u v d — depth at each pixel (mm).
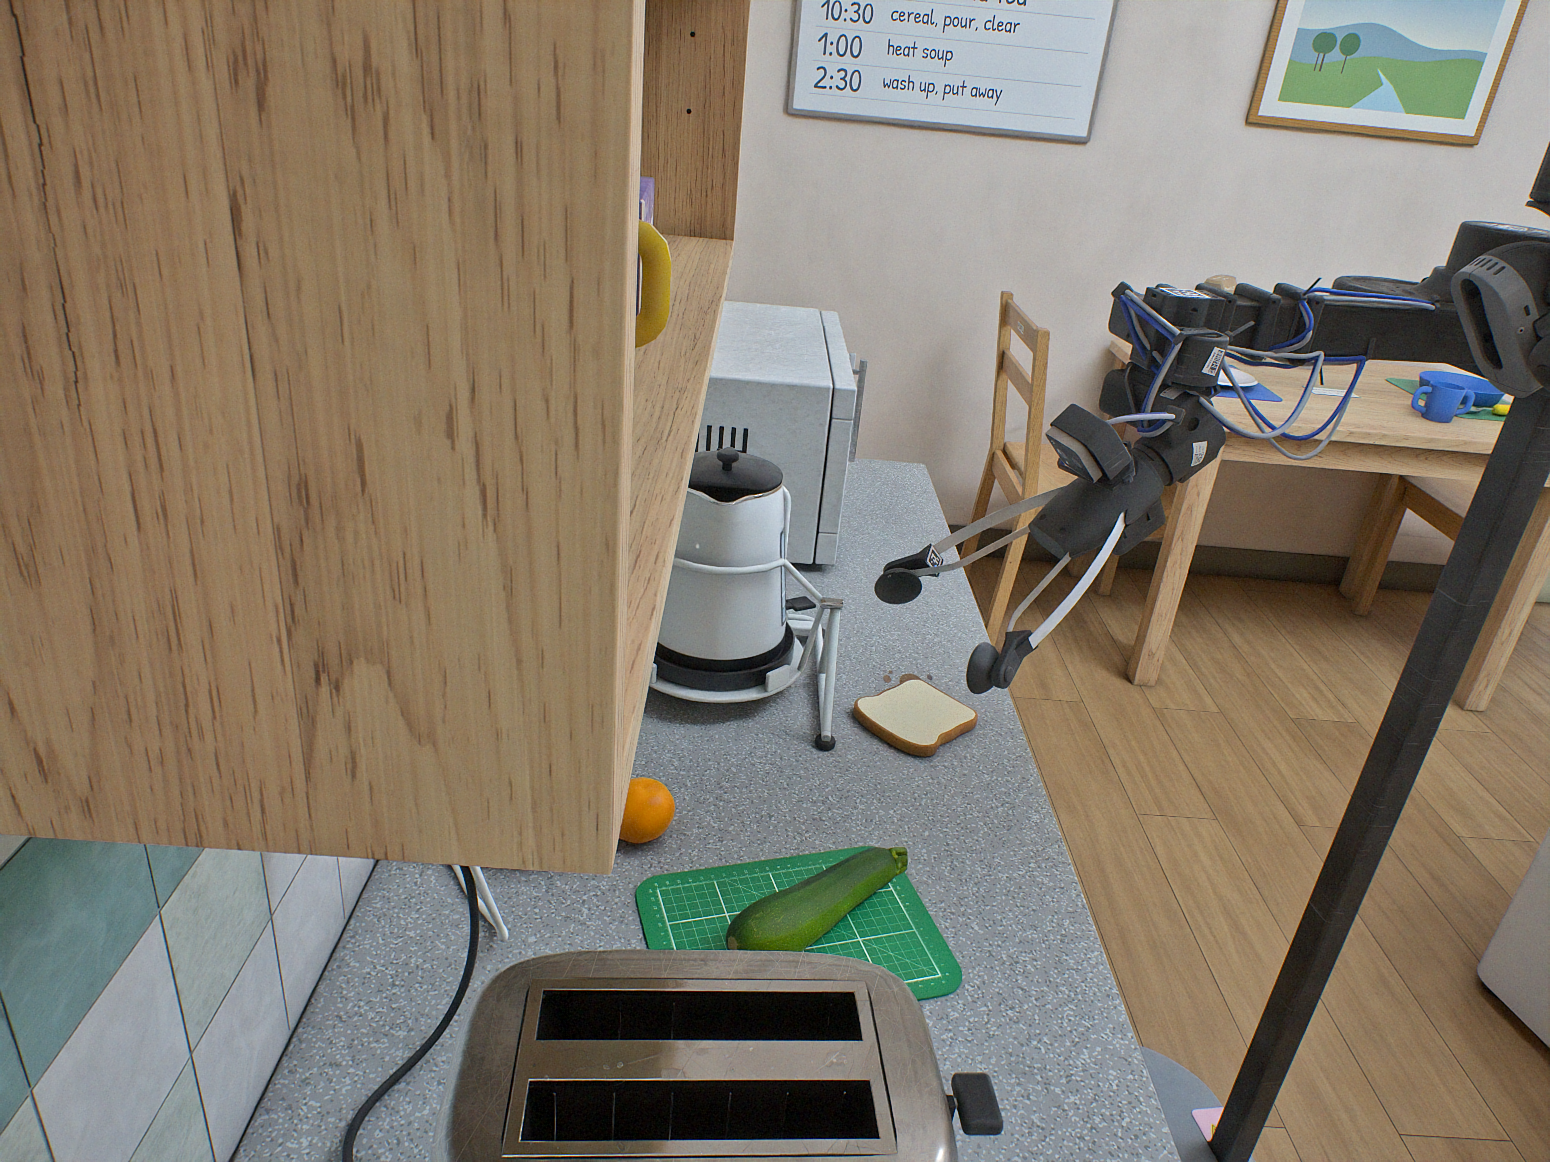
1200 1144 1422
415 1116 705
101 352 207
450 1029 768
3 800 255
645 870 932
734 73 982
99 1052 512
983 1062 783
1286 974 1272
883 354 3186
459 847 262
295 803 256
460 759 250
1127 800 2361
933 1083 539
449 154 192
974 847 999
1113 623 3131
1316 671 2977
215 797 255
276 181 194
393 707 244
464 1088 513
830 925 858
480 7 181
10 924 439
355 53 184
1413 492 3107
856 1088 539
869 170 2957
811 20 2776
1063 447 810
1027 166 2953
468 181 194
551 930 860
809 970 598
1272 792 2438
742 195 2985
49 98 187
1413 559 3492
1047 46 2805
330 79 186
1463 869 2249
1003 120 2884
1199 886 2126
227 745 248
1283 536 3454
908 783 1079
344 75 186
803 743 1125
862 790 1062
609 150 191
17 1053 452
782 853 968
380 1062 738
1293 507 3409
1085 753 2512
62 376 209
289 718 245
